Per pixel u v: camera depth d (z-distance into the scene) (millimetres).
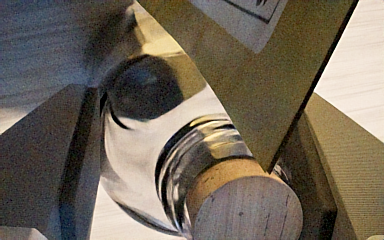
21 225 70
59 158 83
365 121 196
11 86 172
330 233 81
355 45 188
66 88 103
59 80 174
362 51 189
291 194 83
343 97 193
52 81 174
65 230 80
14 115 175
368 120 197
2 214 71
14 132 89
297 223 85
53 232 74
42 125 92
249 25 65
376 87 194
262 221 83
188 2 96
